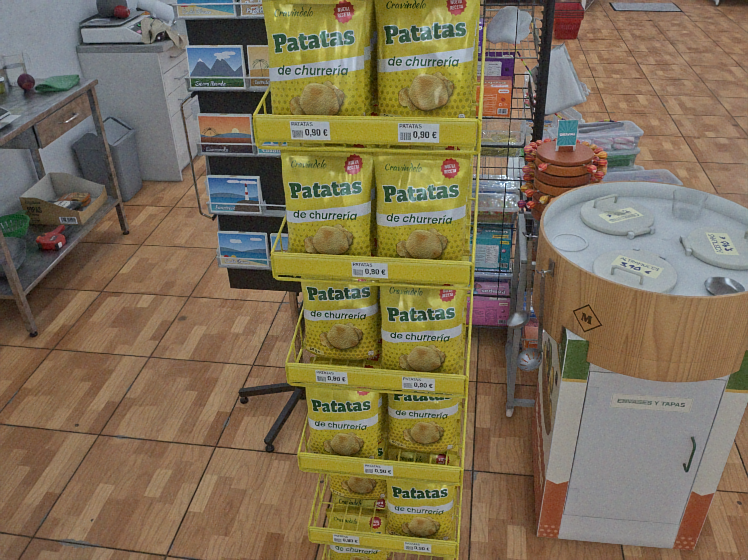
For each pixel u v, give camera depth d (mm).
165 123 4156
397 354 1227
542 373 2180
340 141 993
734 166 4266
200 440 2456
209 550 2067
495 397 2591
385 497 1605
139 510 2201
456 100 1016
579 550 2021
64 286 3358
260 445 2427
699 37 6962
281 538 2097
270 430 2399
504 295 2690
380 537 1471
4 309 3205
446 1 974
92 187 3639
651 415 1748
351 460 1354
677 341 1533
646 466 1846
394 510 1472
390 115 1046
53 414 2592
